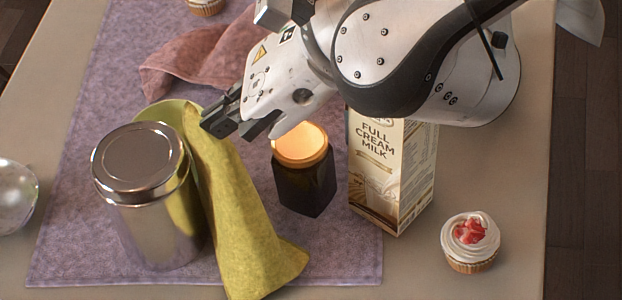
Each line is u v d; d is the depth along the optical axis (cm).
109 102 137.0
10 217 119.0
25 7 274.0
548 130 125.9
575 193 212.3
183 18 147.0
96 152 110.0
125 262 118.8
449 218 118.4
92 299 116.3
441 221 118.2
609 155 218.0
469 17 72.2
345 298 112.6
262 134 130.0
